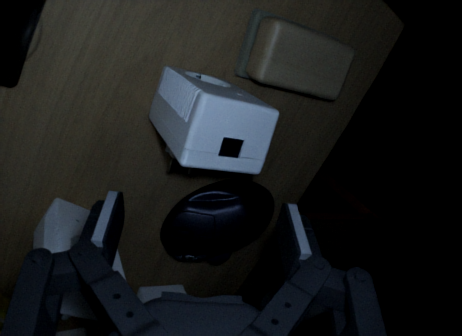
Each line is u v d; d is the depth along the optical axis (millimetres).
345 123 386
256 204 358
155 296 398
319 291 138
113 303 109
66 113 262
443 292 1031
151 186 332
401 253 2649
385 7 316
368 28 323
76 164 289
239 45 285
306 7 287
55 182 291
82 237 144
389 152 1406
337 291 134
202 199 351
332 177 903
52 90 248
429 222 1665
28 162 271
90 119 273
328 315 635
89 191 309
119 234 168
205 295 467
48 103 252
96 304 118
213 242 353
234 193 353
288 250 157
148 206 344
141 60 262
